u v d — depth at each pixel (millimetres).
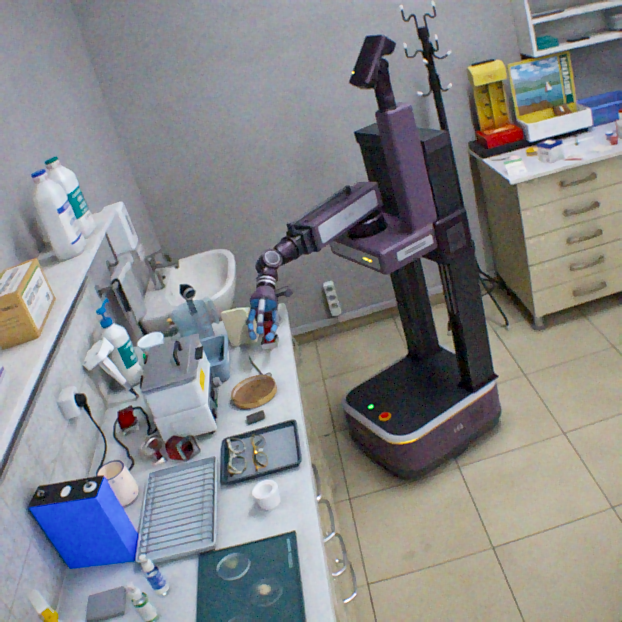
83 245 1853
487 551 2301
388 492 2705
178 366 1812
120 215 2634
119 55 3148
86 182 2598
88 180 2631
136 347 2434
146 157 3385
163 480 1714
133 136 3331
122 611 1342
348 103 3360
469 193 3627
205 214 3548
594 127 3297
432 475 2721
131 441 1916
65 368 1884
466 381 2723
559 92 3274
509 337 3407
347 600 1838
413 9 3176
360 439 2867
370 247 2337
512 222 3234
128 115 3282
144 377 1815
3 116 1924
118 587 1403
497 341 3407
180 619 1302
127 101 3251
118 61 3160
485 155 3282
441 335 3603
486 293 3491
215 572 1390
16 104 2051
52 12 2682
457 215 2377
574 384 2942
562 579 2098
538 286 3232
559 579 2102
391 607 2210
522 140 3270
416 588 2251
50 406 1714
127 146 3350
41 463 1566
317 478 1735
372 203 2420
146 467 1789
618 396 2784
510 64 3194
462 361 2680
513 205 3135
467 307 2554
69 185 1880
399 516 2573
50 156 2259
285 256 2170
